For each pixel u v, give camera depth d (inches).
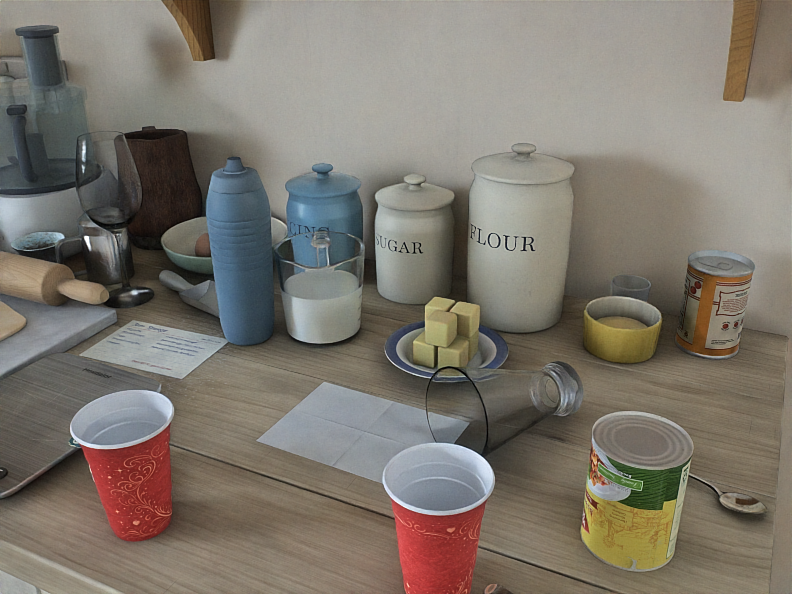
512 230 36.19
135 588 23.82
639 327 36.82
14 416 31.10
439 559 21.55
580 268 42.15
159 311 41.19
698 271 35.06
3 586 30.70
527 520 26.41
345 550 25.20
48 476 28.77
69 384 33.27
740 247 38.01
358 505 27.22
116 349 37.43
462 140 42.35
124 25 49.65
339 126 45.46
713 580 23.91
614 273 41.40
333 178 42.77
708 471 28.69
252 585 23.89
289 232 43.36
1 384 33.32
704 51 35.41
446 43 40.66
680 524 26.16
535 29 38.37
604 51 37.33
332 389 34.02
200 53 46.24
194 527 26.24
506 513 26.73
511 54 39.37
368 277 44.98
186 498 27.59
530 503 27.18
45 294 39.22
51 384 33.28
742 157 36.41
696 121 36.70
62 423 30.63
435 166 43.68
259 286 36.38
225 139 49.56
